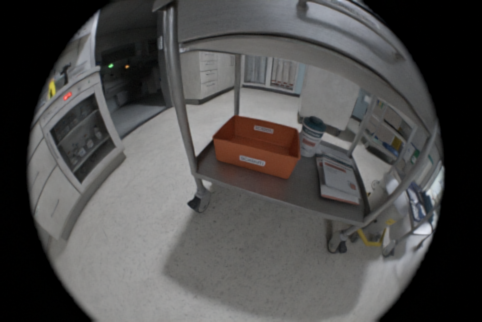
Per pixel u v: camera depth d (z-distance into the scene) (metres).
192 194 0.723
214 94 2.120
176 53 0.195
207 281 0.402
